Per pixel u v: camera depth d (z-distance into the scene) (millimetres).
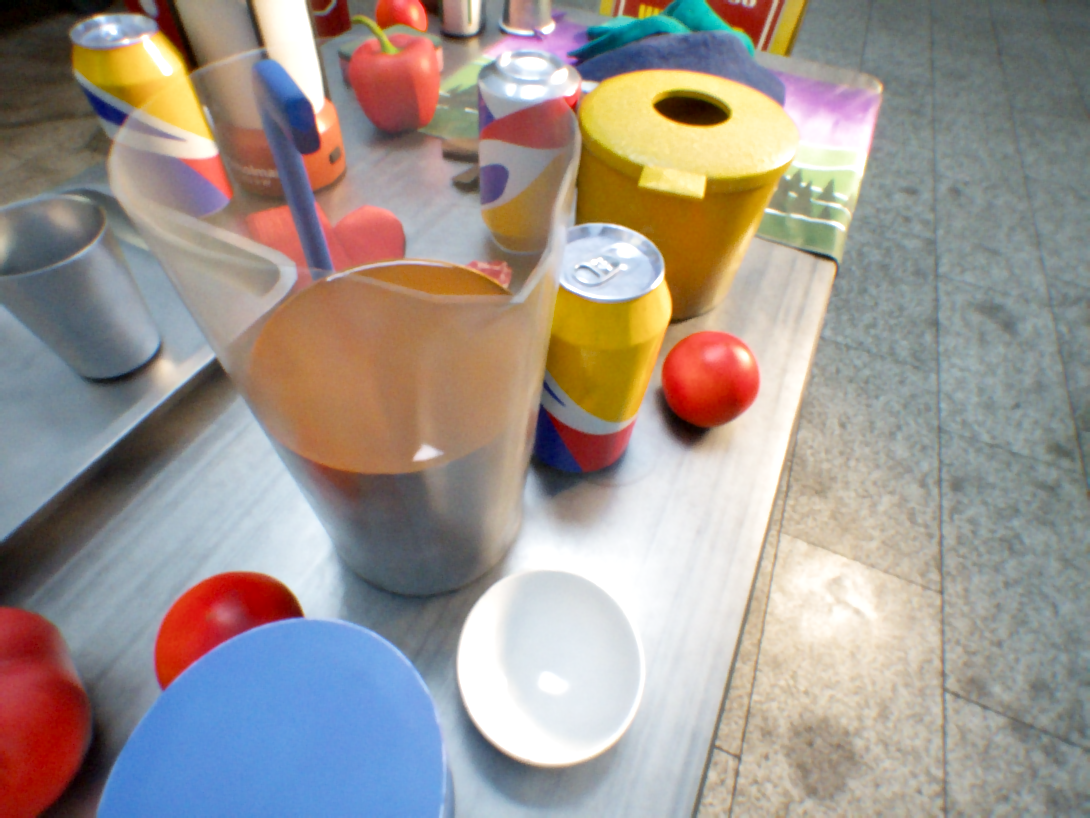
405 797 148
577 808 232
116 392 348
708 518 314
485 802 232
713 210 334
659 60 554
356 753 153
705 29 642
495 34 710
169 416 340
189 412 343
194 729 155
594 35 699
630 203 343
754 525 313
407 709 160
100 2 2570
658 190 303
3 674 195
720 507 319
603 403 270
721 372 318
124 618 269
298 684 163
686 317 407
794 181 528
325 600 278
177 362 365
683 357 329
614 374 254
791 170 540
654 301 242
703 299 397
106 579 280
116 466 318
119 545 291
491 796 233
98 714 245
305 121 197
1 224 313
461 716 250
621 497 320
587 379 256
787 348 397
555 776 238
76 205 322
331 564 289
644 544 303
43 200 319
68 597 274
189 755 151
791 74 672
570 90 357
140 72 367
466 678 230
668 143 326
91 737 226
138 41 361
